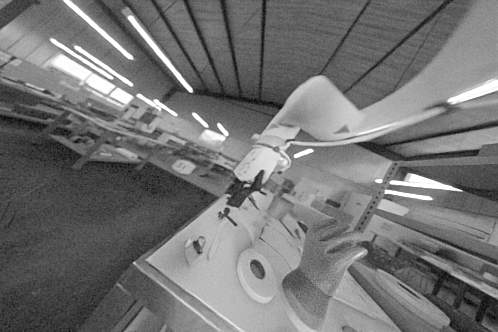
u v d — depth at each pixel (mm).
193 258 203
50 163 1102
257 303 188
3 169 834
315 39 2799
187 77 5851
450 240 284
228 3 2685
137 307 393
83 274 500
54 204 741
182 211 1224
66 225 654
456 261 2445
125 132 1335
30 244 522
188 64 4939
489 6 69
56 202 759
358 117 145
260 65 3917
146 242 747
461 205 2888
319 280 191
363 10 2033
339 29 2443
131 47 4545
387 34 2178
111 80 4638
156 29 3799
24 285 416
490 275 2046
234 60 4064
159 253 201
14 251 483
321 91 123
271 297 199
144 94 5836
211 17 3037
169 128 6248
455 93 89
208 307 159
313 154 4949
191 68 5124
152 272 171
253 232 393
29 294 403
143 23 3708
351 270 413
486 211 2568
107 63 4301
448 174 448
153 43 1463
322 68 3314
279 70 3979
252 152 224
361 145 4797
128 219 858
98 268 537
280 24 2778
